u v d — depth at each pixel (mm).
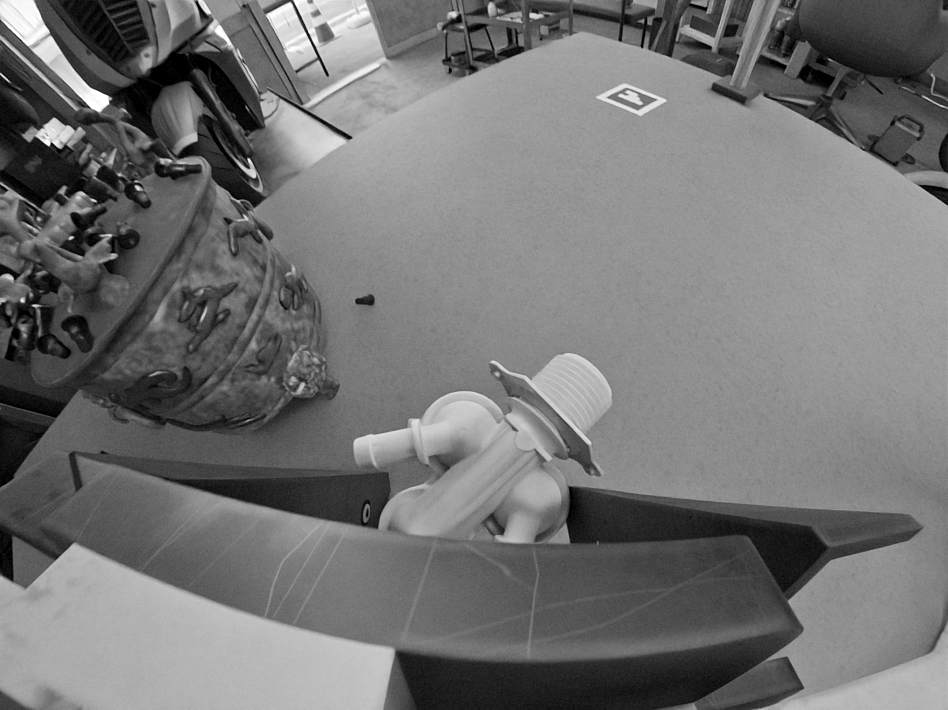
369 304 302
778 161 301
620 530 68
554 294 275
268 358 198
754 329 235
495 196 331
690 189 299
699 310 249
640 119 357
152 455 286
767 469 195
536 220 309
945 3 1059
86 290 95
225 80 856
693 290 256
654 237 282
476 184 343
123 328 115
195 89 711
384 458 100
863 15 764
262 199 908
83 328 102
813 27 960
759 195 285
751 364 225
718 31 1650
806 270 245
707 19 1718
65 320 96
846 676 129
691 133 336
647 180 311
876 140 1322
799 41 1471
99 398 144
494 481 98
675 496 203
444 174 359
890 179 268
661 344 244
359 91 2307
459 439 101
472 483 98
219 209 153
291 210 389
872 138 1343
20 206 68
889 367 197
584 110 377
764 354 226
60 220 101
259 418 219
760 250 260
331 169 410
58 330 107
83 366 106
